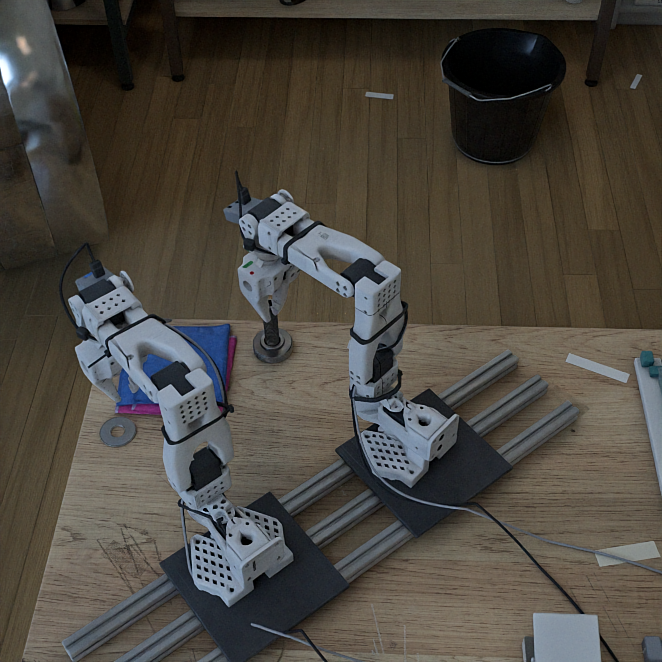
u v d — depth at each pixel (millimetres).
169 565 1058
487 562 1083
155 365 1255
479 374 1232
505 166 2766
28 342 2363
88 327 978
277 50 3165
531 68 2764
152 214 2657
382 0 2953
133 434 1201
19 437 2180
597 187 2702
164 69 3105
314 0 2959
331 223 2623
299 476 1160
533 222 2613
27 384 2278
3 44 1895
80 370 2303
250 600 1030
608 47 3147
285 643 1026
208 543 1056
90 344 1041
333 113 2941
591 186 2705
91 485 1157
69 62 3138
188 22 3282
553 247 2549
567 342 1290
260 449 1186
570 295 2437
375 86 3027
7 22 1891
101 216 2196
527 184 2714
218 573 1033
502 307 2414
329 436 1197
